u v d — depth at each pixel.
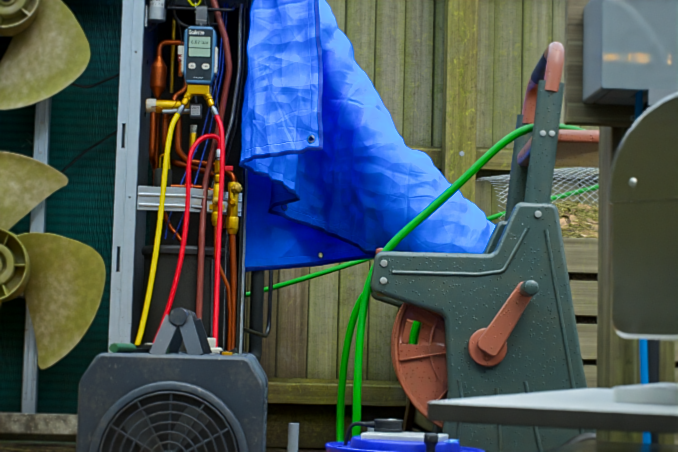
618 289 1.081
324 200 3.443
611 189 1.091
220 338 3.135
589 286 3.238
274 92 3.020
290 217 3.468
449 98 4.255
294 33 3.033
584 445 1.396
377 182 3.221
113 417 1.871
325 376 4.305
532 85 2.987
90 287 3.101
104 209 3.331
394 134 3.261
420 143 4.387
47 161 3.256
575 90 1.746
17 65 3.190
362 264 4.343
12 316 3.298
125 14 3.094
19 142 3.336
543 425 0.990
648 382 1.685
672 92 1.638
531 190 2.610
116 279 3.038
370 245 3.305
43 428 2.986
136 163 3.064
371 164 3.226
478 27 4.433
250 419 1.889
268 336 4.307
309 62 3.007
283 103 3.011
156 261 2.995
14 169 3.158
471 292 2.589
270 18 3.075
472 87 4.262
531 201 2.607
